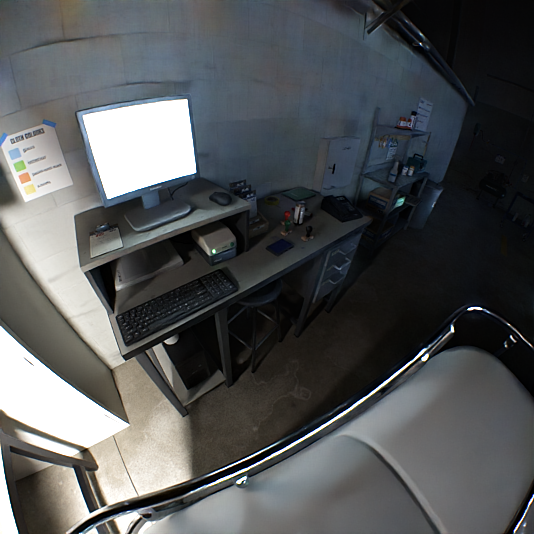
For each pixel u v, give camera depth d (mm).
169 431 1212
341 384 1424
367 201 2250
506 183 3725
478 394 306
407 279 2199
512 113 2994
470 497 181
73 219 869
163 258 965
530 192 3387
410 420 315
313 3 840
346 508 221
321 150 1540
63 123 649
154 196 814
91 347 1290
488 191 4168
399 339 1660
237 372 1519
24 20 351
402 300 1978
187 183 1063
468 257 2514
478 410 283
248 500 271
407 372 428
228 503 276
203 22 693
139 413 1283
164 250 1009
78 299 1076
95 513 186
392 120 1967
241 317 1881
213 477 236
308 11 863
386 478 242
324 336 1724
